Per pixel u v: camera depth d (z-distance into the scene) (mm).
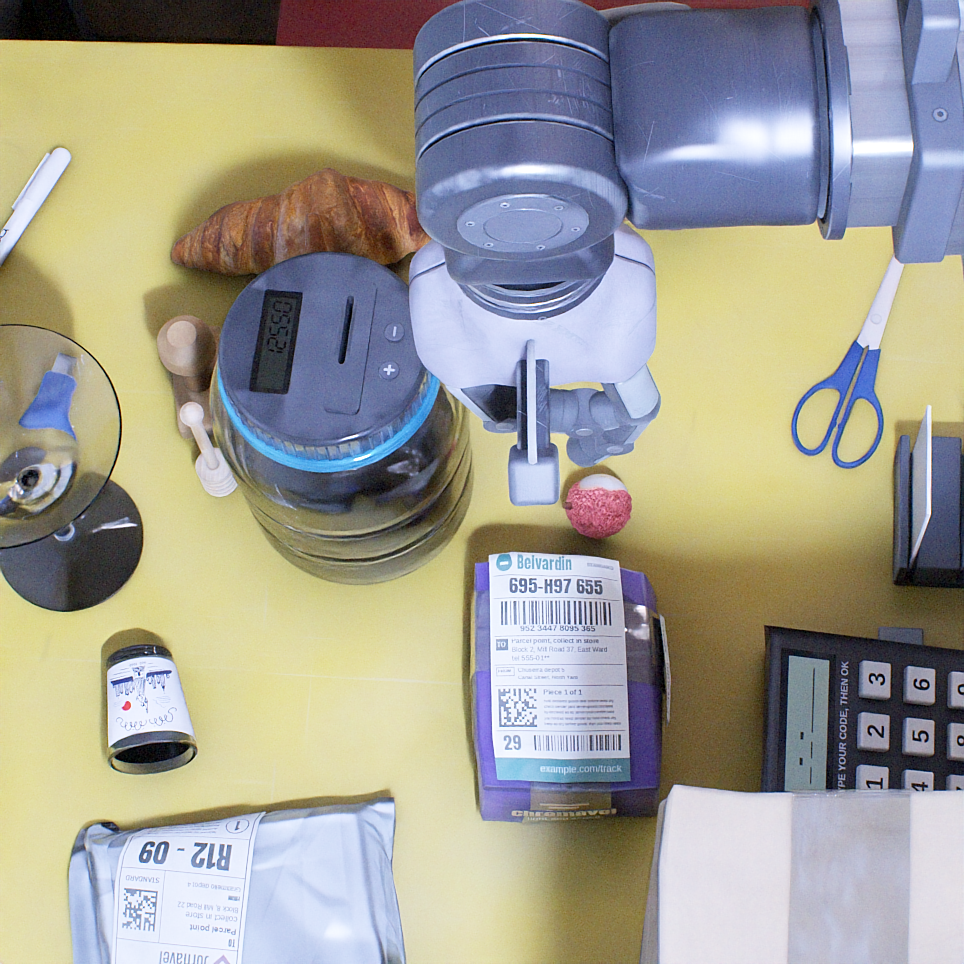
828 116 796
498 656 1289
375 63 1493
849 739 1298
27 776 1353
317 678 1364
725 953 893
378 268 1223
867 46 803
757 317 1424
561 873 1320
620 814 1312
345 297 1215
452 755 1346
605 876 1319
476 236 827
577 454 1060
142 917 1289
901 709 1310
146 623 1380
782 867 902
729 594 1368
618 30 820
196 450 1413
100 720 1362
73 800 1347
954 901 894
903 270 1429
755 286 1430
